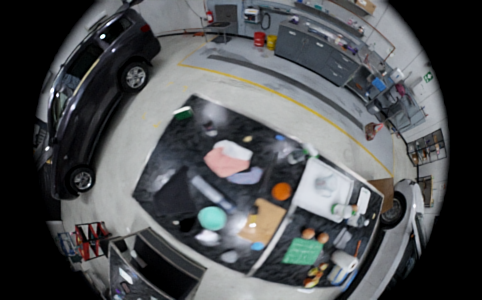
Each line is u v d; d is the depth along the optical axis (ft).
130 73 5.260
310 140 5.561
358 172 5.003
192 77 6.883
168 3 4.998
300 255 1.964
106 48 2.397
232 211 2.175
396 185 3.457
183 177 2.501
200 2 5.218
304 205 2.311
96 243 2.345
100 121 4.483
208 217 2.249
